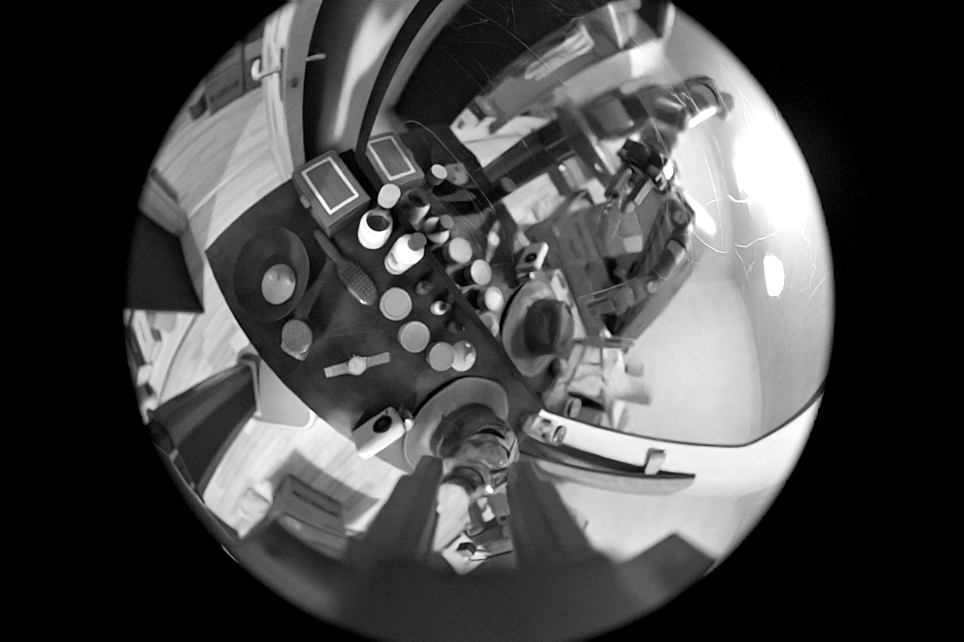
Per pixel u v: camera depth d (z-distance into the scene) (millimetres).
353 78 200
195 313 314
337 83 219
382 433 318
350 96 246
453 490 61
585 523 982
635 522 685
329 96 263
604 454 798
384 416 359
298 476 616
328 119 341
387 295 388
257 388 485
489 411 490
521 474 69
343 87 227
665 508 596
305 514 394
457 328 472
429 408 444
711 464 237
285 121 180
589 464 1216
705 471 275
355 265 366
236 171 448
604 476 689
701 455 269
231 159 384
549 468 935
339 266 347
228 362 496
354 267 364
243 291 207
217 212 414
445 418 456
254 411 421
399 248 332
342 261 351
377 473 960
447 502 59
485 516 1292
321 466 744
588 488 1316
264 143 543
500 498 284
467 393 514
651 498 791
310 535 280
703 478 299
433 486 57
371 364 389
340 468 819
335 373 339
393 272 426
